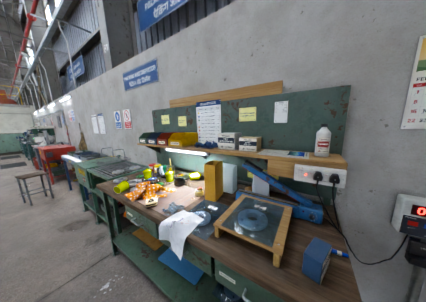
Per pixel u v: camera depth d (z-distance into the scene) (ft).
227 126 4.248
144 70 6.290
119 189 3.999
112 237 5.217
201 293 3.426
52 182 12.022
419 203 2.330
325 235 2.380
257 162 3.918
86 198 8.544
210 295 3.381
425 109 2.365
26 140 21.091
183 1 6.563
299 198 2.800
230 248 2.174
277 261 1.851
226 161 4.474
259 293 1.878
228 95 4.063
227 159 4.442
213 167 3.379
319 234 2.404
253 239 2.037
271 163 2.904
